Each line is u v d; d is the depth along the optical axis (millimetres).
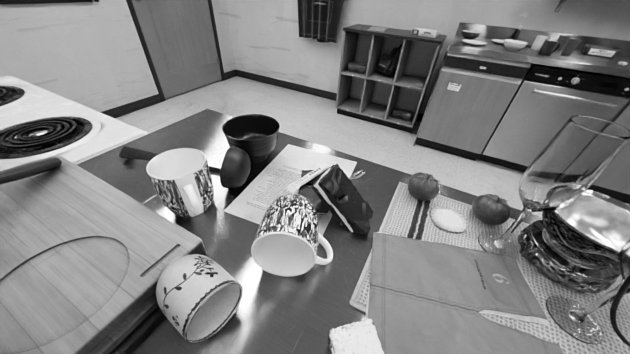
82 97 2284
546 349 282
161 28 2685
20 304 259
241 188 478
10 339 235
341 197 399
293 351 274
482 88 1931
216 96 3173
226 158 427
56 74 2081
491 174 2145
